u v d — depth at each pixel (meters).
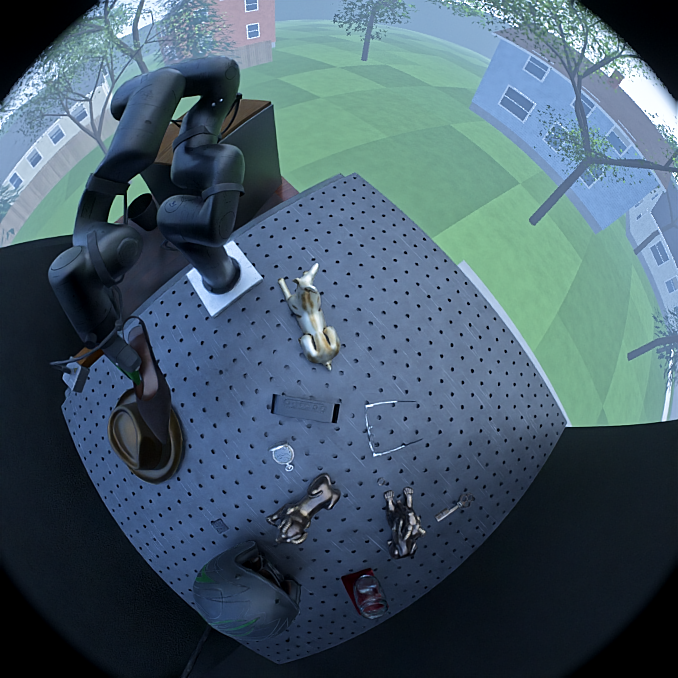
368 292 0.720
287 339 0.666
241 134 1.090
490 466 0.620
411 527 0.456
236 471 0.568
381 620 0.459
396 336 0.694
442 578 0.514
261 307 0.682
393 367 0.672
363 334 0.687
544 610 0.228
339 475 0.590
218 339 0.649
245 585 0.321
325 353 0.612
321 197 0.798
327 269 0.727
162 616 0.495
